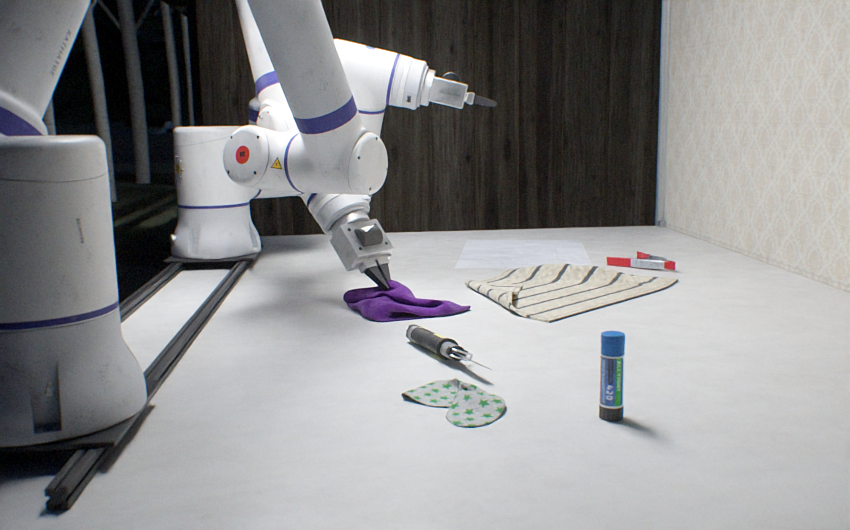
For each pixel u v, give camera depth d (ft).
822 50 5.175
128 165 77.723
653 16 11.427
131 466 2.627
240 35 10.944
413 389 3.242
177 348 3.737
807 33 5.342
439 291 5.181
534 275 5.405
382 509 2.310
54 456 2.716
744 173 6.277
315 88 4.019
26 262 2.552
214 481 2.507
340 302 4.919
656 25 11.435
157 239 28.576
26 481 2.530
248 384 3.422
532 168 11.611
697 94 7.105
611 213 11.817
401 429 2.900
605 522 2.215
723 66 6.584
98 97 41.426
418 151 11.414
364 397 3.239
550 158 11.609
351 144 4.215
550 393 3.248
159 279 5.369
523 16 11.249
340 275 5.765
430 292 5.156
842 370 3.474
